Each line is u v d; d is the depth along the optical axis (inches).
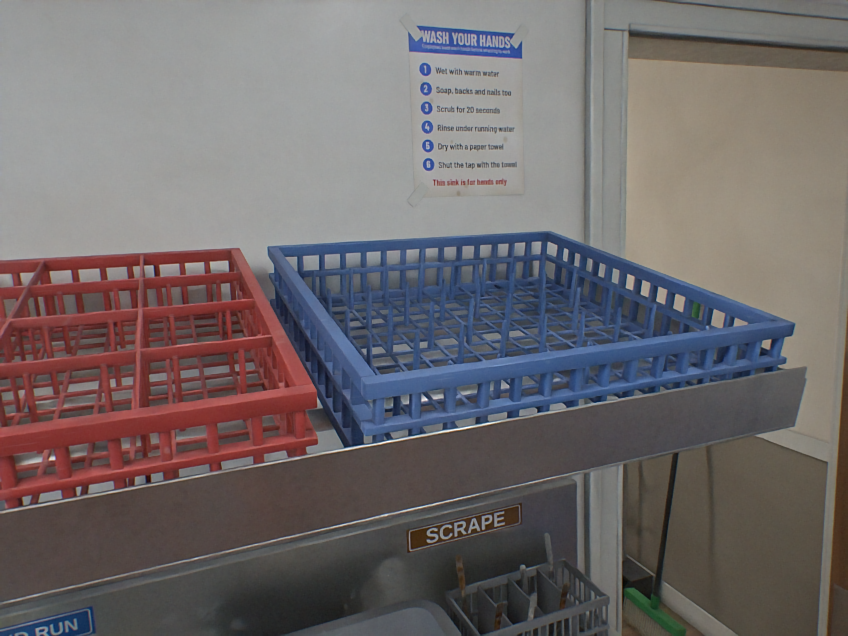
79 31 34.54
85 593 37.80
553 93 46.13
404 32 41.35
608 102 47.33
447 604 45.93
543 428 24.03
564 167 47.31
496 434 23.24
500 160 45.18
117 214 36.39
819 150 75.62
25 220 34.74
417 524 45.43
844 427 68.71
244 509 20.22
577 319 35.72
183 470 39.67
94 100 35.23
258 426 19.77
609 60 46.88
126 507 18.69
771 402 28.84
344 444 24.21
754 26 51.67
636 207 105.36
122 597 38.35
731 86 86.10
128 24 35.37
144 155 36.52
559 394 24.22
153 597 39.05
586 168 47.72
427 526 45.74
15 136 34.07
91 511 18.33
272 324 25.48
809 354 79.25
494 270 43.80
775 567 86.97
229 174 38.40
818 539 80.61
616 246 49.36
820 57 57.97
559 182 47.32
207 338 39.17
